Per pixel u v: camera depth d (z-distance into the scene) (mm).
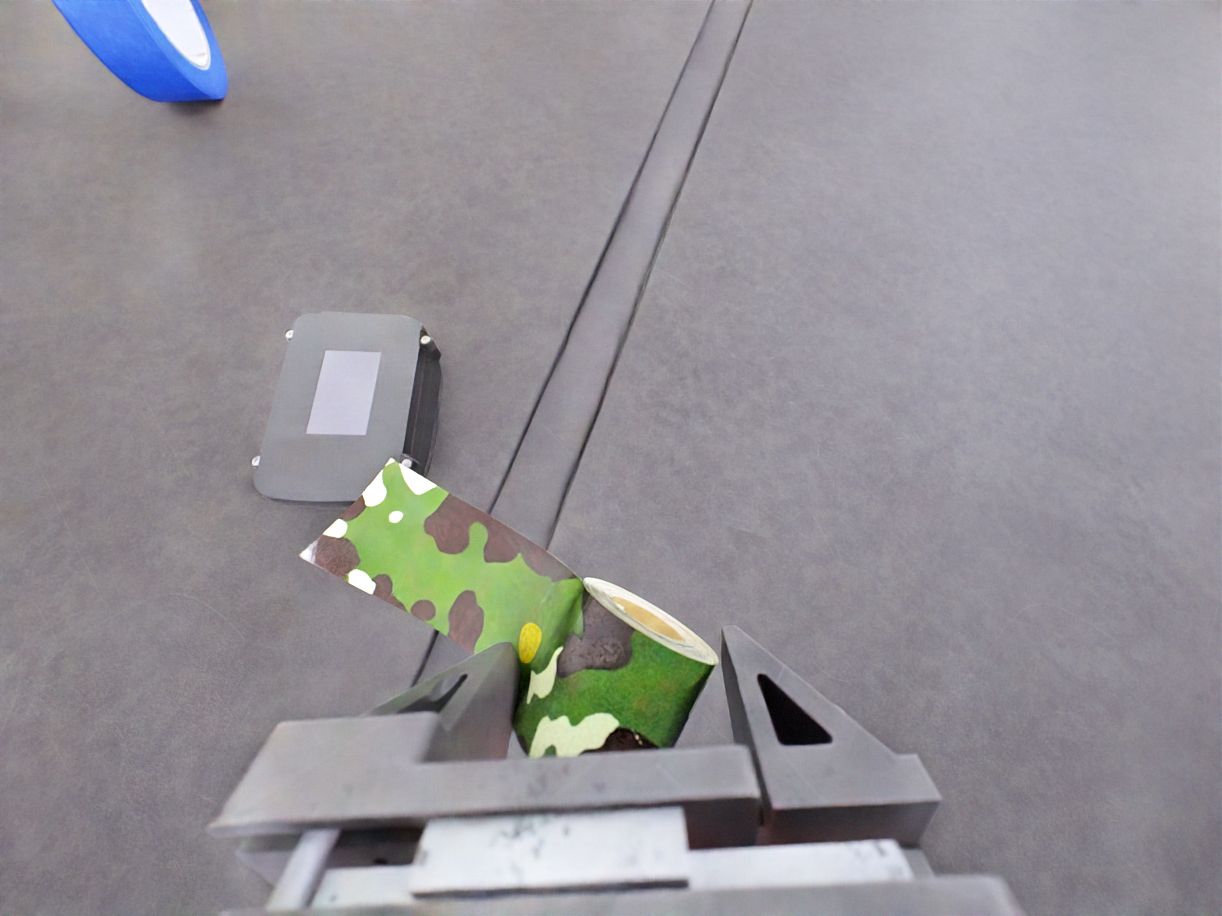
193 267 303
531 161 366
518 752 217
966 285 356
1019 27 511
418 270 317
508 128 379
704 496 273
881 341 328
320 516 250
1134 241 392
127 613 225
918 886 53
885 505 281
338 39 403
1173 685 255
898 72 458
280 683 219
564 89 404
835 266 352
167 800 200
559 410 295
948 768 230
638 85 415
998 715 241
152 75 312
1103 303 361
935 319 340
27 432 253
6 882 186
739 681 106
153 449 256
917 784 83
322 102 372
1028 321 347
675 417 291
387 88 384
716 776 66
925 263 361
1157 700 251
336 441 222
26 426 255
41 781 198
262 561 239
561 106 395
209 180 331
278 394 227
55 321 280
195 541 240
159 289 294
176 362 276
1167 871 221
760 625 248
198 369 276
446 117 377
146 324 284
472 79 398
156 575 232
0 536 233
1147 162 436
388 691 222
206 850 195
